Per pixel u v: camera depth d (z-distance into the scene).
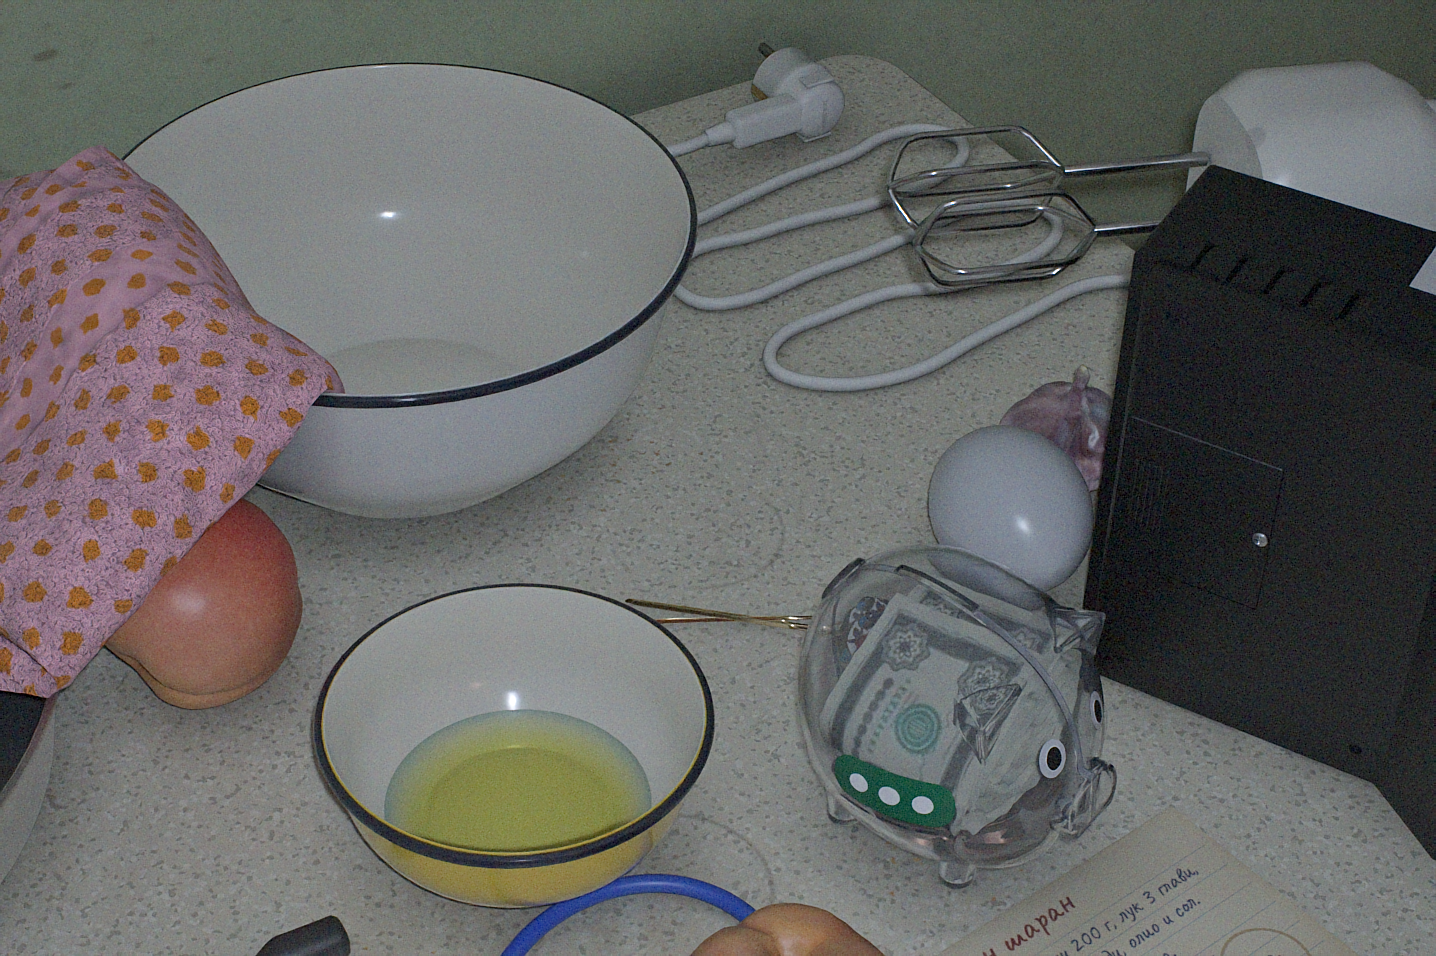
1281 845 0.950
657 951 0.905
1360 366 0.875
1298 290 0.892
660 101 1.371
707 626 1.036
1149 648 0.994
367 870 0.931
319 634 1.027
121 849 0.936
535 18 1.297
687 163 1.302
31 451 0.948
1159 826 0.955
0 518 0.928
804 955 0.820
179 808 0.952
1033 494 1.013
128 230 0.990
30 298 0.981
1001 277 0.994
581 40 1.320
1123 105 1.567
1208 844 0.949
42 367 0.967
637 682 0.960
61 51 1.165
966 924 0.917
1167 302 0.902
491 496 1.070
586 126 1.140
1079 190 1.589
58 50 1.164
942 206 0.967
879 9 1.417
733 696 1.005
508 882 0.871
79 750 0.974
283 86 1.144
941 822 0.886
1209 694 0.991
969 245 1.250
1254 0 1.577
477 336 1.174
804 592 1.053
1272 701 0.976
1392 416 0.879
